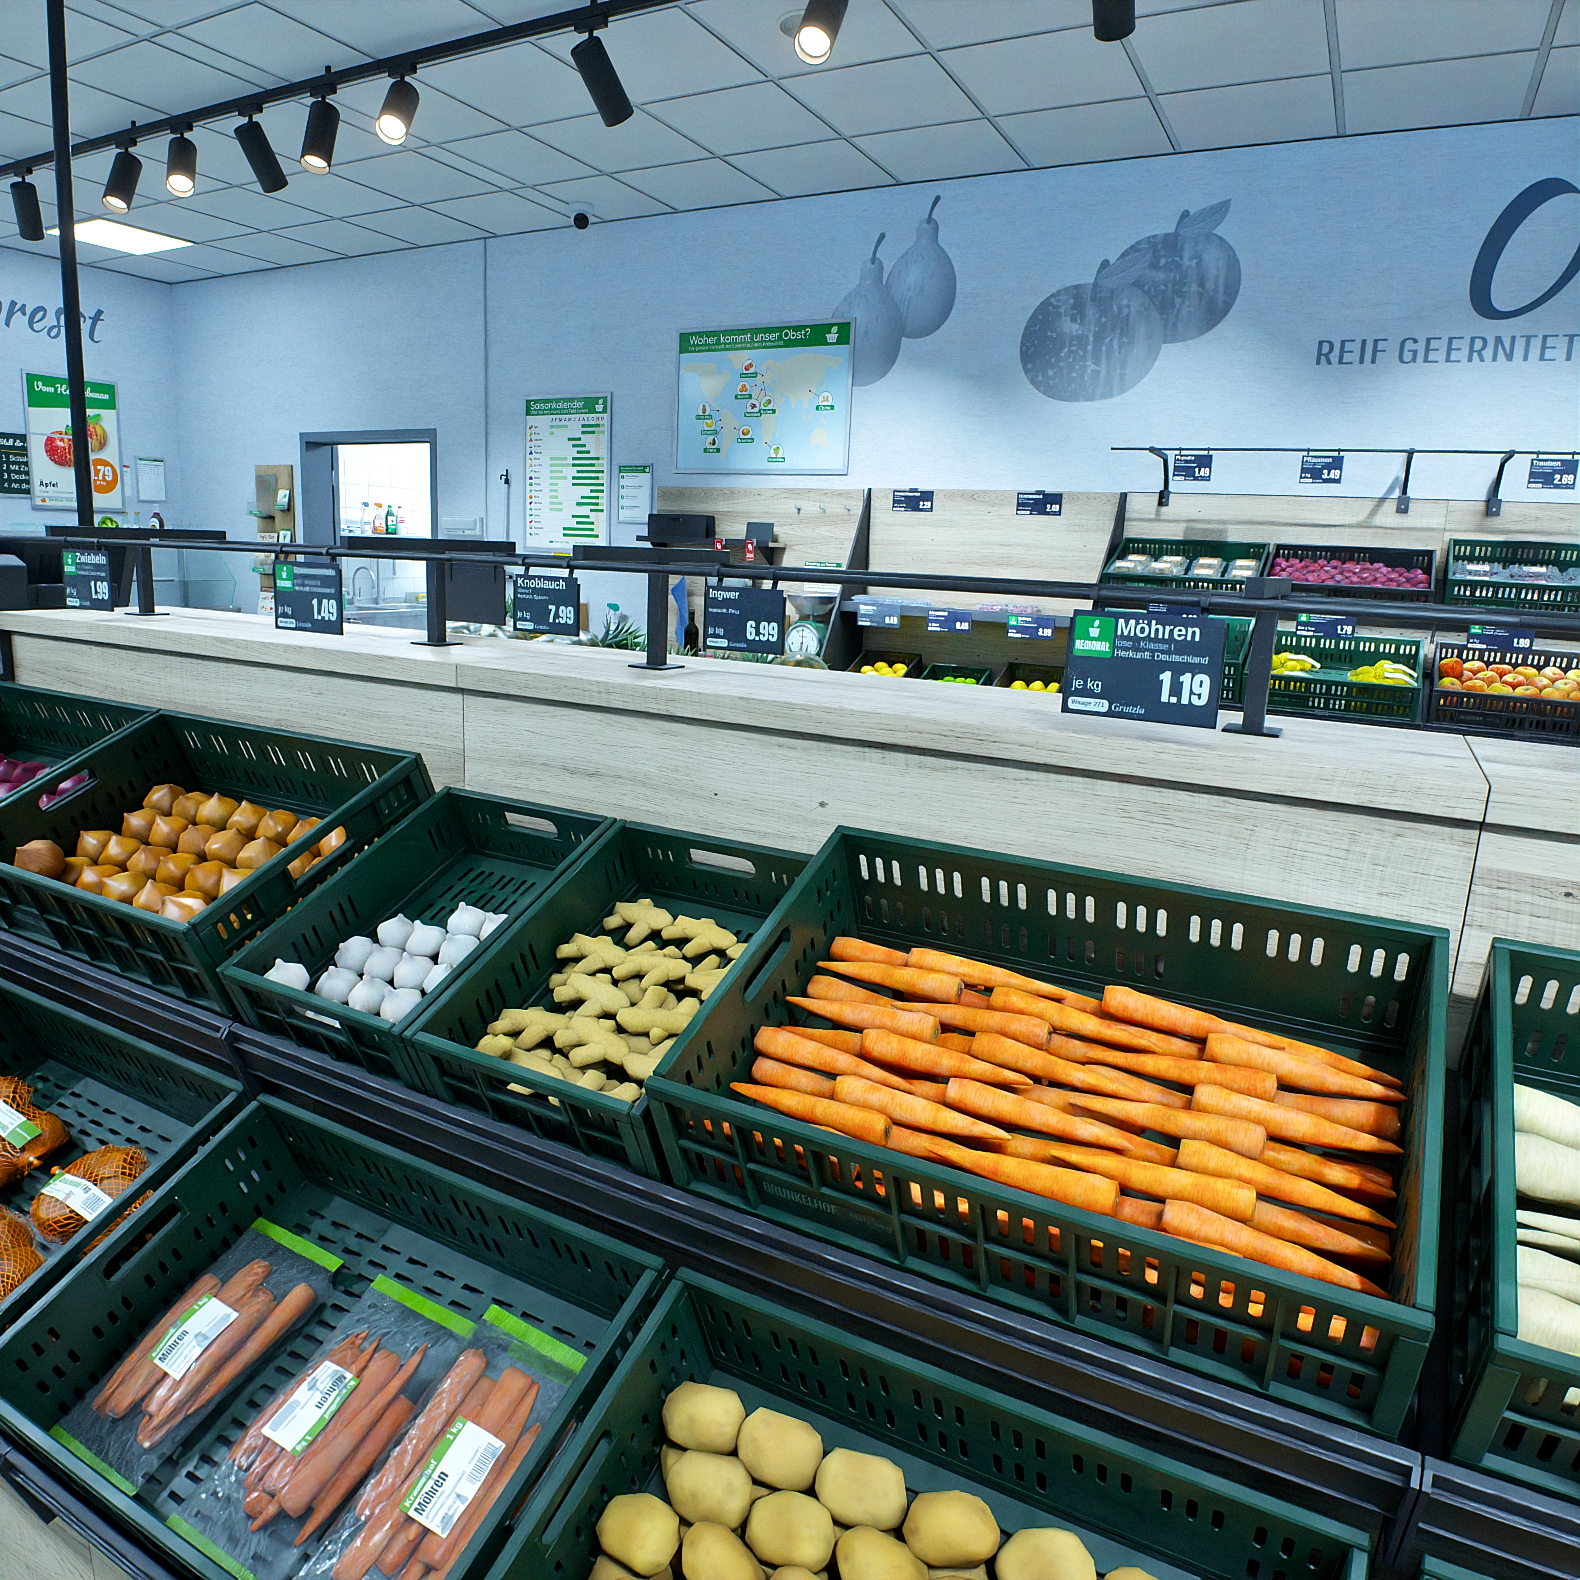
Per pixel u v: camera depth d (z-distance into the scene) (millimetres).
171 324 7705
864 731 1247
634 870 1410
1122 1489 870
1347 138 4183
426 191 5414
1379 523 4318
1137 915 1144
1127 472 4795
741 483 5722
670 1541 902
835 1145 849
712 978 1184
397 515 9574
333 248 6565
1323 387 4374
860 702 1307
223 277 7373
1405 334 4206
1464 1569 734
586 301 5994
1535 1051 986
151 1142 1491
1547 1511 678
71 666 2028
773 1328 994
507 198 5492
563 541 6329
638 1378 972
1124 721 1248
